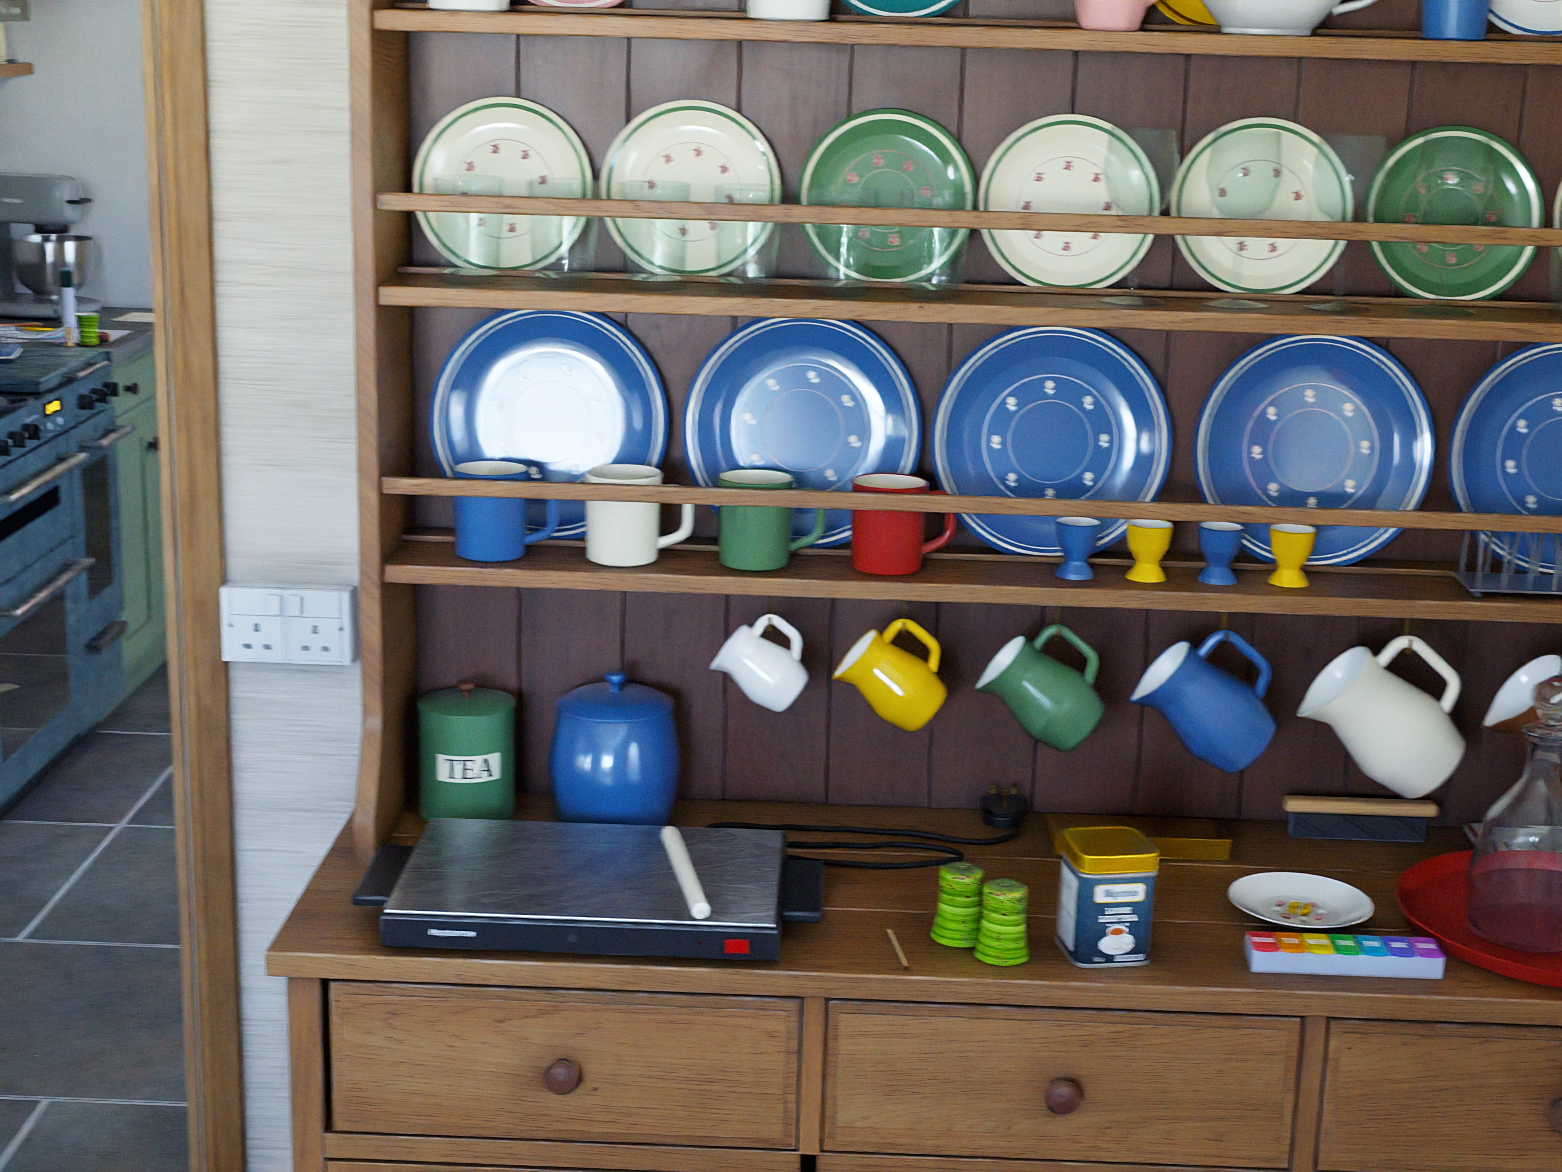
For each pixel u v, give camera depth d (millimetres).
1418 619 2530
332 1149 2238
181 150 2454
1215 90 2390
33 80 5831
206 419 2529
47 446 4851
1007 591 2355
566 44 2398
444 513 2531
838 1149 2220
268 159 2466
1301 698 2557
